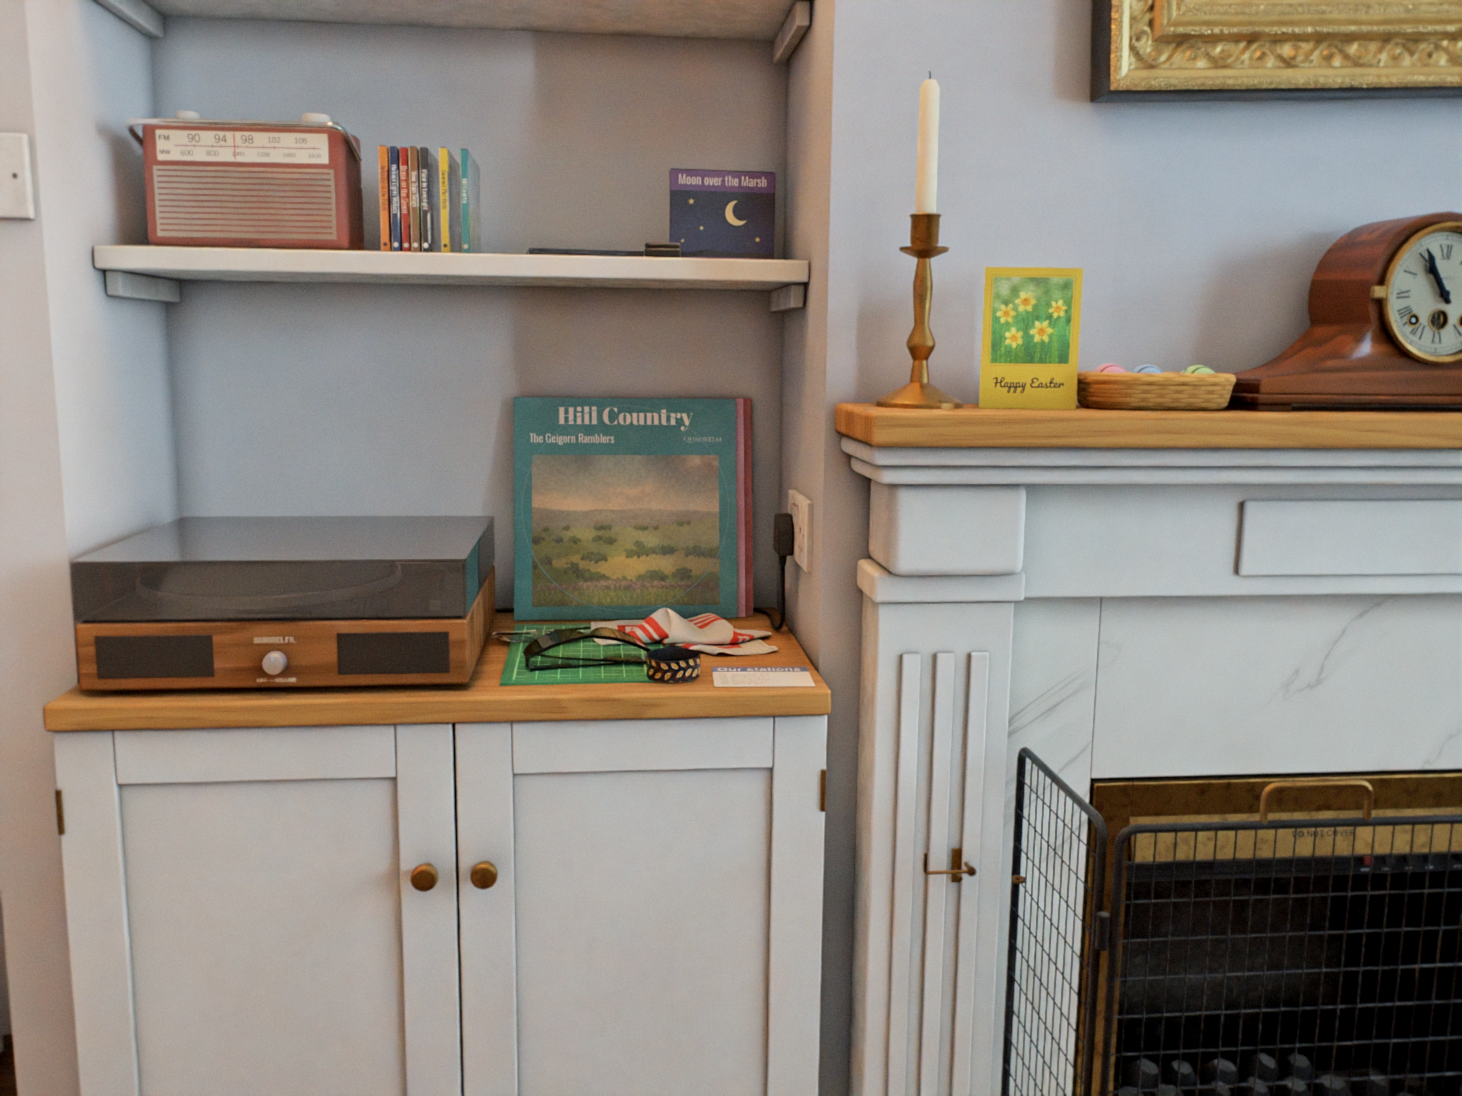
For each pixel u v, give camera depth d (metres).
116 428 1.483
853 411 1.305
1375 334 1.315
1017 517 1.329
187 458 1.690
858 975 1.485
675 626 1.544
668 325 1.733
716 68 1.685
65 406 1.343
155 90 1.612
